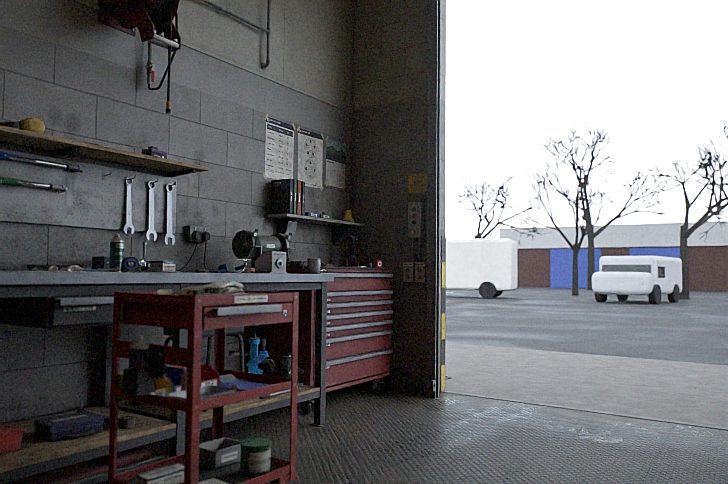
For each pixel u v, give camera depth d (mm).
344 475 2654
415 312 4536
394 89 4736
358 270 4160
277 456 2917
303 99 4417
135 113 3214
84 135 2967
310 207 4463
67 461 2228
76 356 2912
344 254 4821
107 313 2350
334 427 3477
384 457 2920
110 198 3059
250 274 2998
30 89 2750
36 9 2779
